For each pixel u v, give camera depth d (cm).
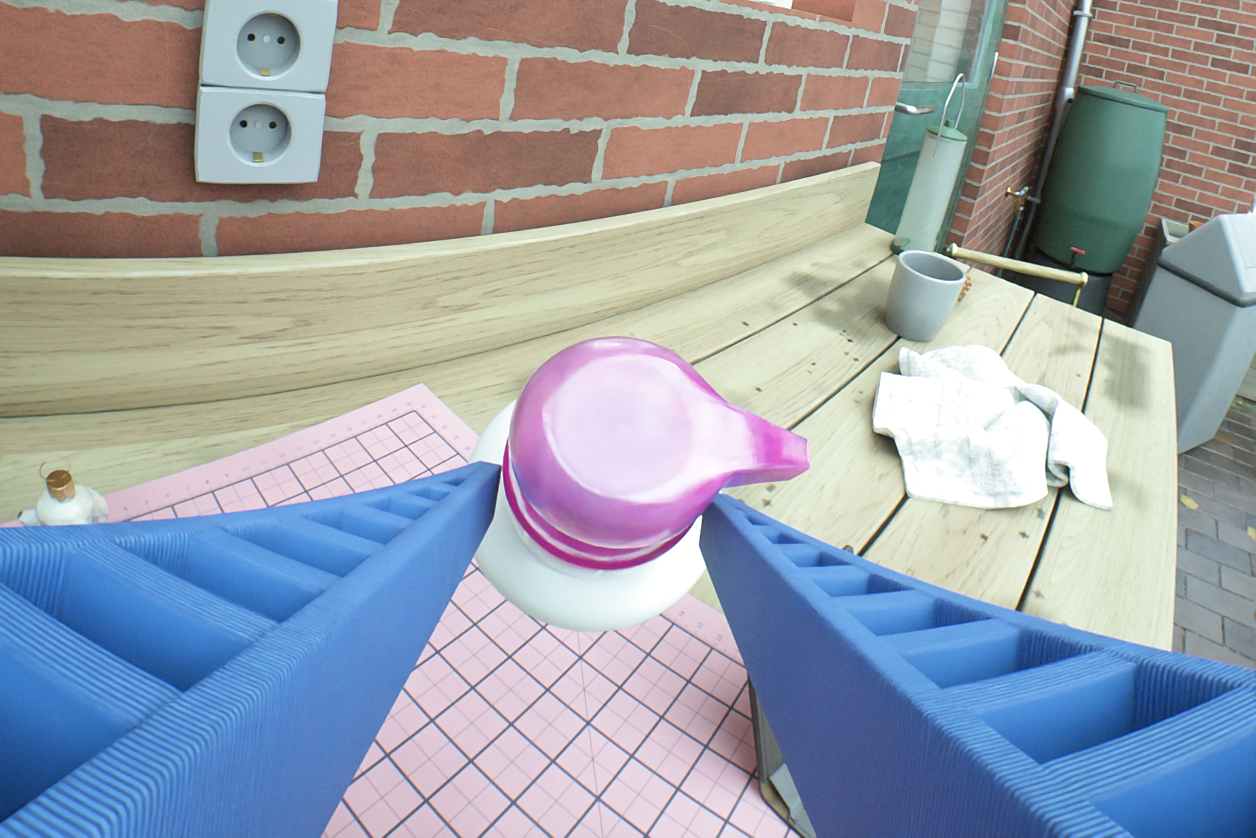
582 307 50.4
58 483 11.8
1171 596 20.2
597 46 50.3
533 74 46.2
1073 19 276.9
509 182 46.2
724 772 13.3
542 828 10.1
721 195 67.5
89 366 22.0
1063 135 238.6
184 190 28.6
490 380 40.0
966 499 32.1
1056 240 224.2
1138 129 206.3
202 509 19.8
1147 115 206.0
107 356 22.9
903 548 28.0
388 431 31.2
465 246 41.2
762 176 73.1
